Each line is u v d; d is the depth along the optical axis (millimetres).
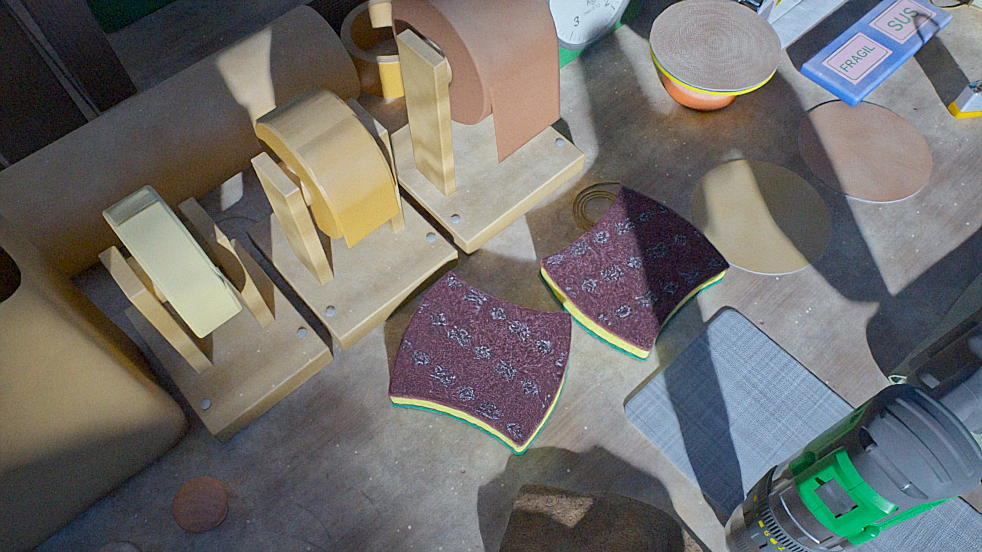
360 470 550
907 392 353
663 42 697
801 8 803
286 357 571
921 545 519
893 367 590
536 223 662
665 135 714
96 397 452
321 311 591
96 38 640
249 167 697
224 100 618
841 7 805
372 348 601
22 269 368
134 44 739
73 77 685
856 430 356
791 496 403
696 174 689
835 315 614
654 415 568
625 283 602
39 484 472
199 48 736
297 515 534
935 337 585
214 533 528
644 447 558
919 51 770
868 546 519
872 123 718
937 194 676
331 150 484
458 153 673
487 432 561
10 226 432
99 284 633
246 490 543
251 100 627
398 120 725
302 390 582
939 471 330
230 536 526
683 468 547
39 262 448
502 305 593
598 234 626
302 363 569
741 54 689
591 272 608
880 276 632
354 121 493
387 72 709
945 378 466
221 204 675
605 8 750
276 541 525
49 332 388
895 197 672
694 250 618
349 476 548
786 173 687
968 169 690
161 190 607
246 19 757
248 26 752
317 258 569
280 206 528
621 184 684
